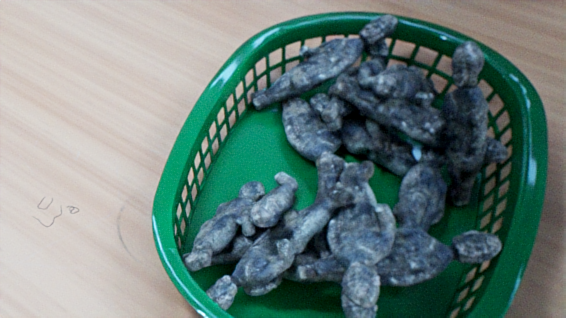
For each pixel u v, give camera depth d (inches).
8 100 21.03
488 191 18.25
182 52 22.05
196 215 18.05
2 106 20.88
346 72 19.43
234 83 19.26
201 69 21.53
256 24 22.70
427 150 18.00
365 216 15.30
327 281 16.75
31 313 16.53
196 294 15.02
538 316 16.11
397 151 18.42
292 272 16.40
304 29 20.36
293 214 15.79
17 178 19.12
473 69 16.08
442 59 21.28
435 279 16.67
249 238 16.61
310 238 15.60
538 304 16.28
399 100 18.03
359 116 19.29
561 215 17.73
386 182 18.52
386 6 22.91
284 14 22.94
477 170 17.12
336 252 15.13
